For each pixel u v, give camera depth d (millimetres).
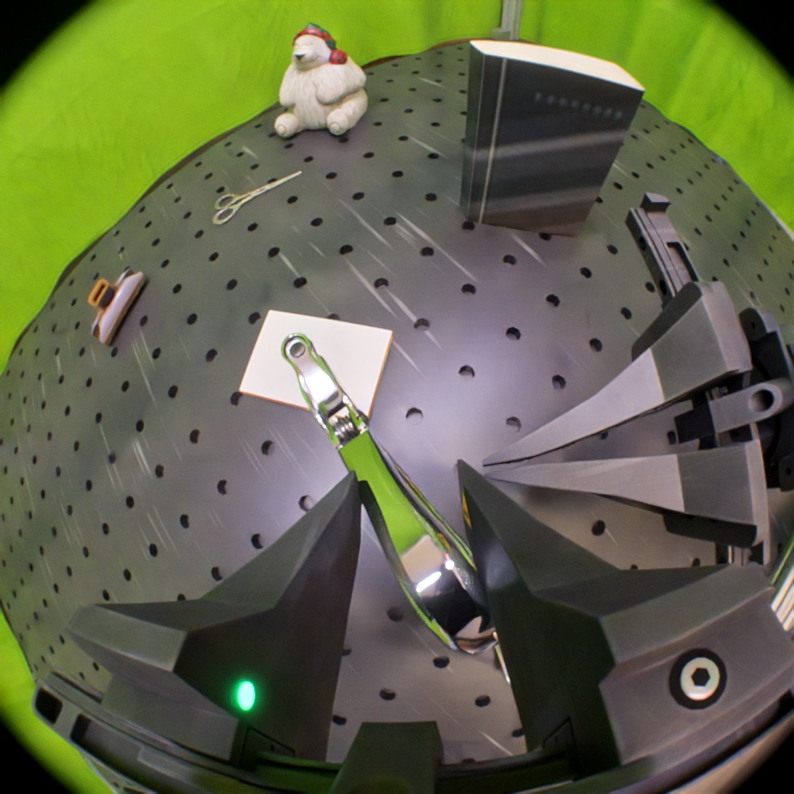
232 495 260
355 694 215
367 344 272
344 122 333
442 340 279
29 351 330
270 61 329
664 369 82
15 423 302
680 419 99
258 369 275
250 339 292
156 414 283
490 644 79
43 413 299
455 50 425
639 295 278
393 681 216
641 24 237
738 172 324
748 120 235
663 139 343
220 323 299
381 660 222
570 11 313
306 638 60
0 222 210
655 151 334
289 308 296
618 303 277
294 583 60
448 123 352
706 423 82
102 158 275
